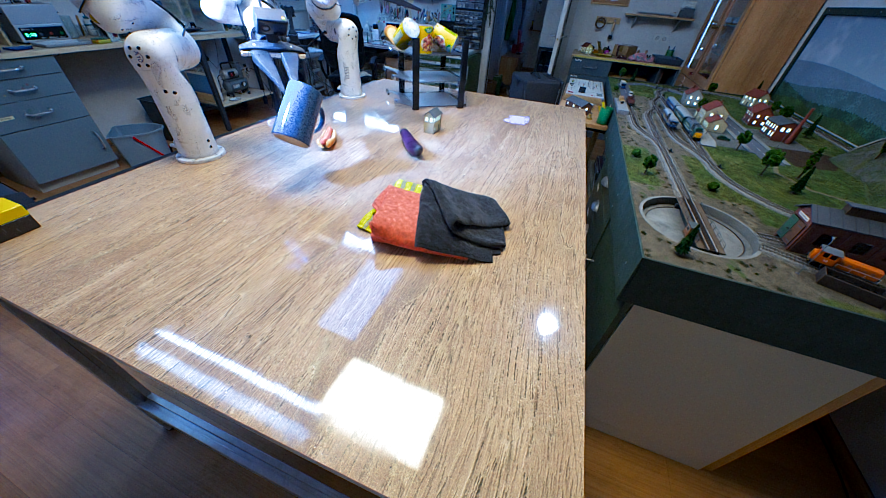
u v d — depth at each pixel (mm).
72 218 653
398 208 648
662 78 3563
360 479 335
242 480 996
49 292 500
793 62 1999
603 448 1133
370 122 1236
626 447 1140
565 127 1337
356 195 794
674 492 1039
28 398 1140
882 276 615
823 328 617
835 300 612
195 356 432
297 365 431
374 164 941
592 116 1824
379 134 1139
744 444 935
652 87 2232
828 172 1153
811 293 624
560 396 419
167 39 740
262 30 703
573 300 557
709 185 956
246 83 3449
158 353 432
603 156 2641
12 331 1347
